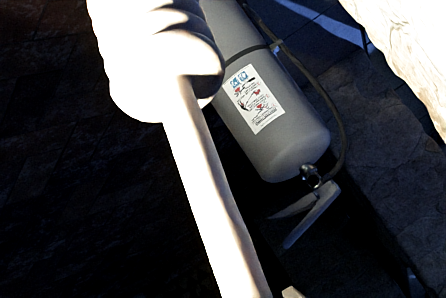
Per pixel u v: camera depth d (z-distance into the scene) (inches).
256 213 176.33
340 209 172.39
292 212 77.31
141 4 5.60
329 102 78.24
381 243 173.13
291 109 76.58
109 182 120.76
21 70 84.96
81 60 89.67
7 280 130.22
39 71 86.93
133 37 5.48
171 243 161.72
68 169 109.87
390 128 126.89
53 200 115.23
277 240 173.74
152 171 126.42
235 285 4.47
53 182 110.59
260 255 177.84
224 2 81.67
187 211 151.08
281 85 77.81
